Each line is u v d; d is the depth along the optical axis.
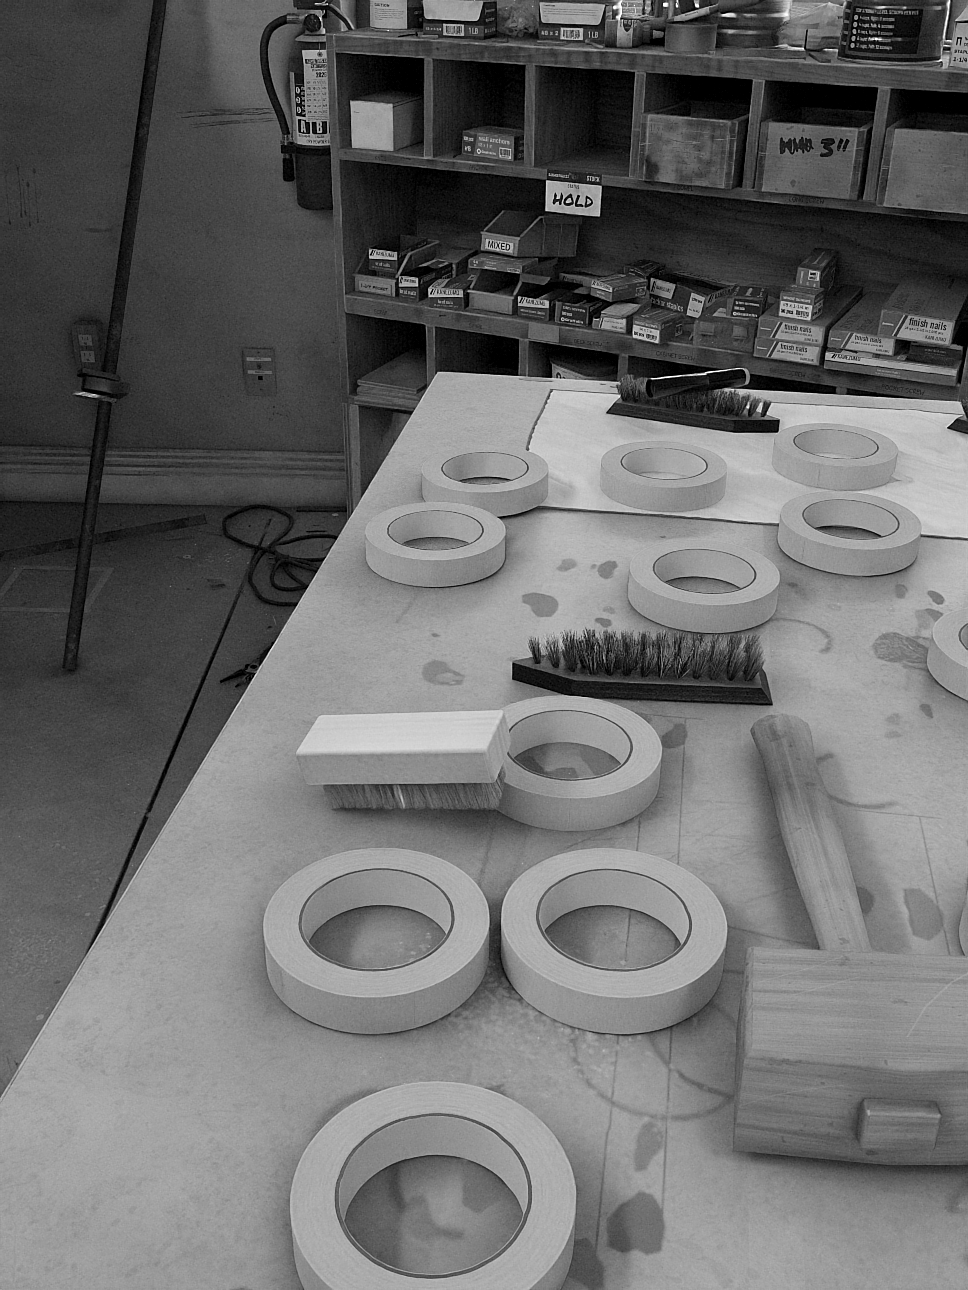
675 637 1.013
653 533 1.177
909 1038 0.578
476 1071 0.640
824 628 1.028
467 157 2.489
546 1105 0.623
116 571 3.052
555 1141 0.573
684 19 2.259
